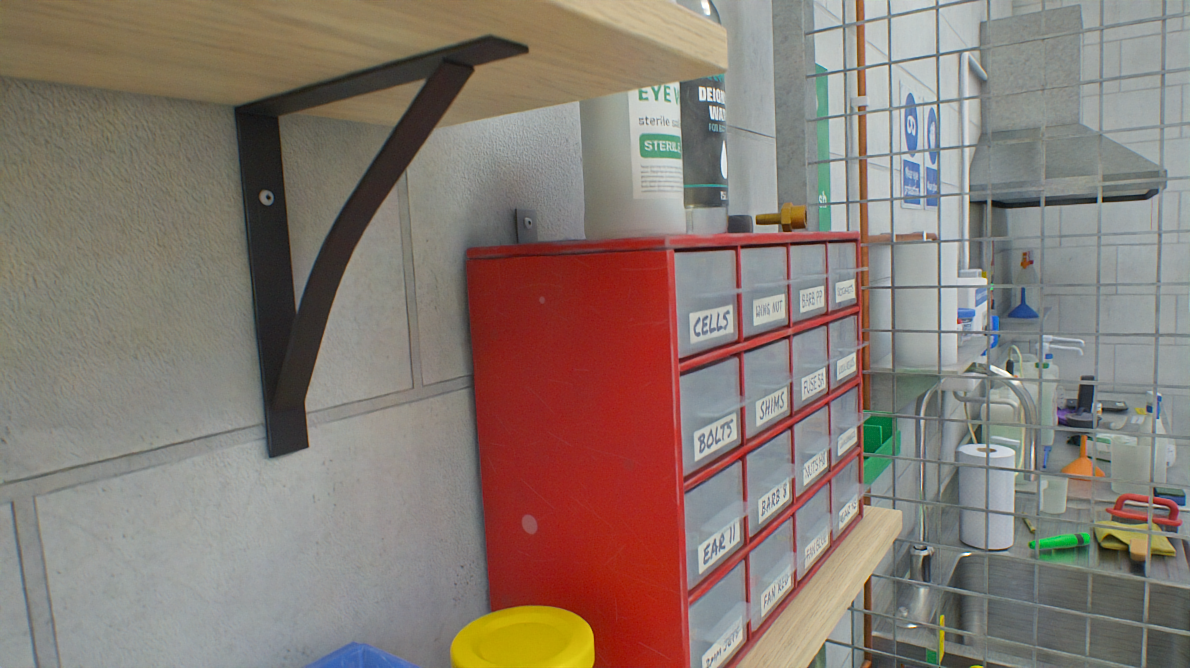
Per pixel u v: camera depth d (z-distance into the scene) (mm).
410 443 494
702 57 347
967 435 2450
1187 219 3181
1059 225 3453
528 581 518
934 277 1359
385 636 479
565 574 499
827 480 678
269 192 400
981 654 1347
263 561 408
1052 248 3480
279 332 408
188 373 373
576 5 265
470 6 253
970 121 2435
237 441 395
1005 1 3216
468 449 539
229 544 392
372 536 469
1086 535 1788
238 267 393
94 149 335
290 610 422
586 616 493
